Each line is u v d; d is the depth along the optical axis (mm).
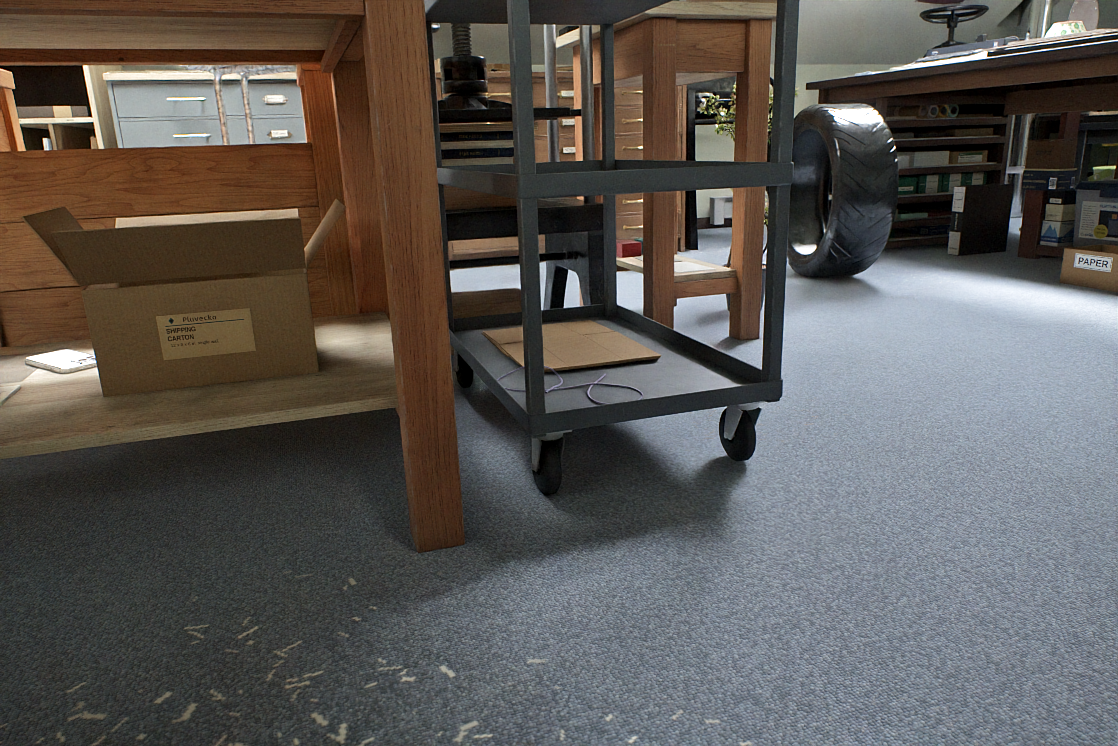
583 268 2189
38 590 1062
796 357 2060
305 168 1760
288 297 1213
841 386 1810
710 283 2193
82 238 1039
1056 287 2851
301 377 1233
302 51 1563
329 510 1270
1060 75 2800
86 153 1618
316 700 828
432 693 835
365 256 1681
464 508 1261
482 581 1047
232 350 1207
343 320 1640
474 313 2201
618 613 966
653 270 2102
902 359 2009
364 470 1424
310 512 1265
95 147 3146
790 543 1118
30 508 1314
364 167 1633
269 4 893
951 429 1526
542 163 1845
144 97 3134
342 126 1599
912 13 4773
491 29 4153
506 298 2266
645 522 1194
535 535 1166
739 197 2159
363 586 1045
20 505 1327
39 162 1596
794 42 1170
